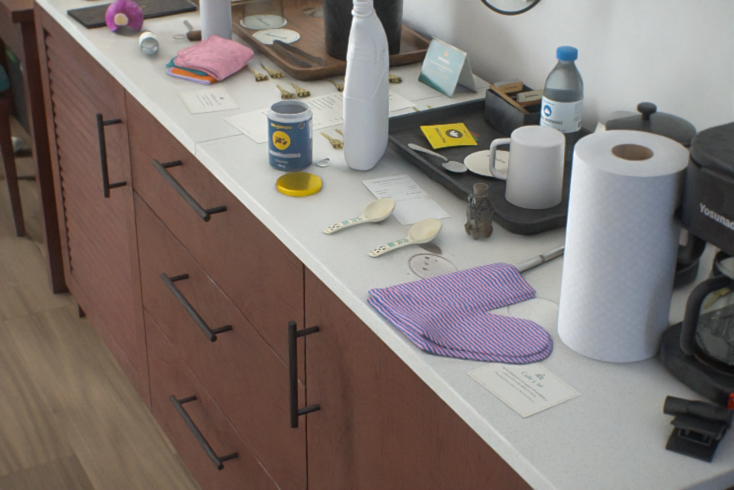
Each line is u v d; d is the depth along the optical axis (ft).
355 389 5.411
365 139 6.036
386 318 4.925
